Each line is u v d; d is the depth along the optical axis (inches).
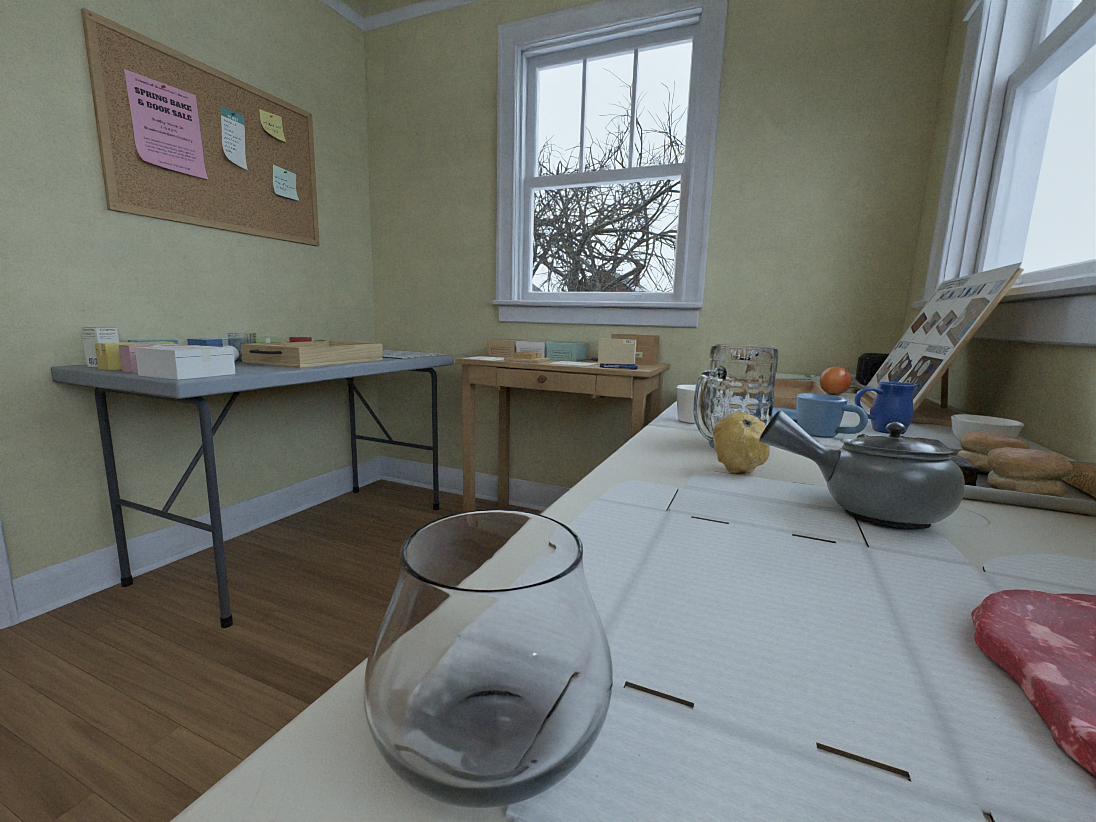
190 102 67.82
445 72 88.68
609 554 14.73
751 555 14.92
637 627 11.25
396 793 7.31
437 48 88.56
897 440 17.25
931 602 12.62
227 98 72.24
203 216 70.83
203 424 52.37
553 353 82.01
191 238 70.10
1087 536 17.29
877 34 63.56
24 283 54.90
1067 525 18.23
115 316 62.85
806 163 68.89
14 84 52.68
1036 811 7.19
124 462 65.32
